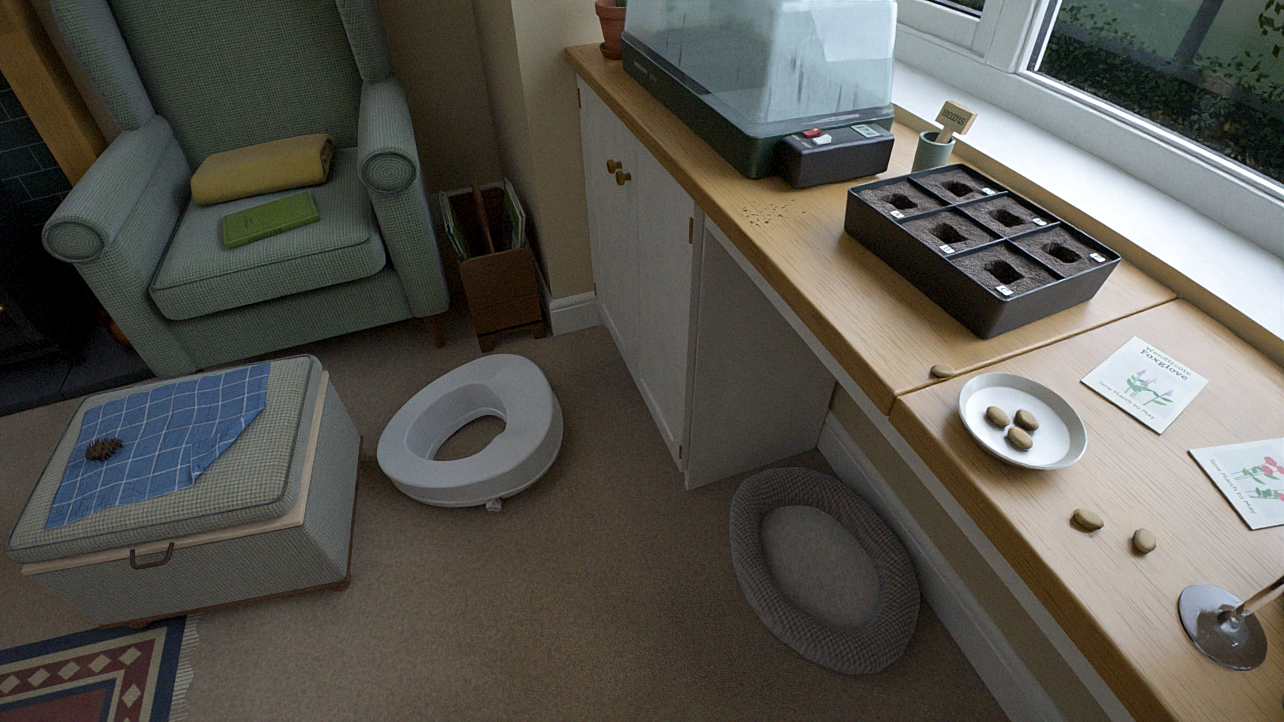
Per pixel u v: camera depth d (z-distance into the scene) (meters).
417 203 1.361
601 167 1.302
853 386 0.608
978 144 0.799
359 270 1.368
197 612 1.074
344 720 0.997
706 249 0.901
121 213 1.212
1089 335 0.532
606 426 1.486
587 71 1.117
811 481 1.228
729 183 0.759
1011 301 0.492
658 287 1.127
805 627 1.003
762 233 0.669
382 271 1.471
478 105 2.010
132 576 0.962
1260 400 0.465
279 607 1.150
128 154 1.334
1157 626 0.333
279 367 1.145
